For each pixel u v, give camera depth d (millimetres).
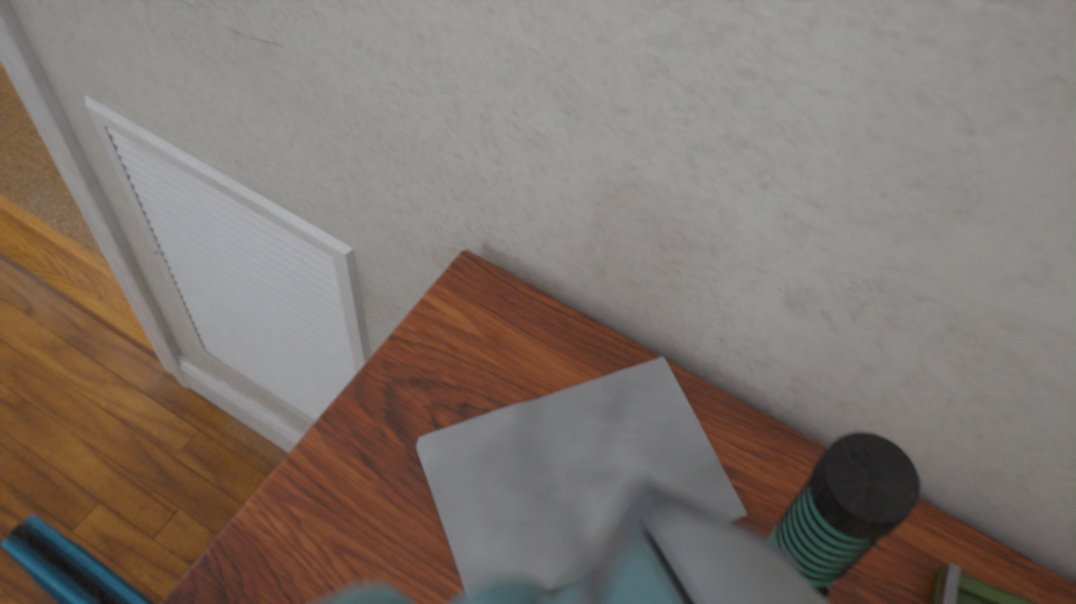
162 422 1515
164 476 1463
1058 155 436
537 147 640
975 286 517
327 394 1221
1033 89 420
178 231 1111
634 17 516
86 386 1543
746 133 530
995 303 518
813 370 646
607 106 575
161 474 1465
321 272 962
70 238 1710
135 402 1532
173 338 1448
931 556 628
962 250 505
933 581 618
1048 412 553
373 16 638
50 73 1000
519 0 554
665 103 548
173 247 1157
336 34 675
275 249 990
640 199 620
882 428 649
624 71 548
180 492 1450
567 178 646
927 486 668
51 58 971
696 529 85
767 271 601
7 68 1026
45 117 1051
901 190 499
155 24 806
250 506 618
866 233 533
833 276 572
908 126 469
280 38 717
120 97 946
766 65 490
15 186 1770
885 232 525
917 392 604
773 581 73
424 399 671
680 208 604
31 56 985
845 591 611
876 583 615
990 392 568
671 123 556
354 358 1077
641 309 707
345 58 689
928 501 679
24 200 1752
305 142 807
